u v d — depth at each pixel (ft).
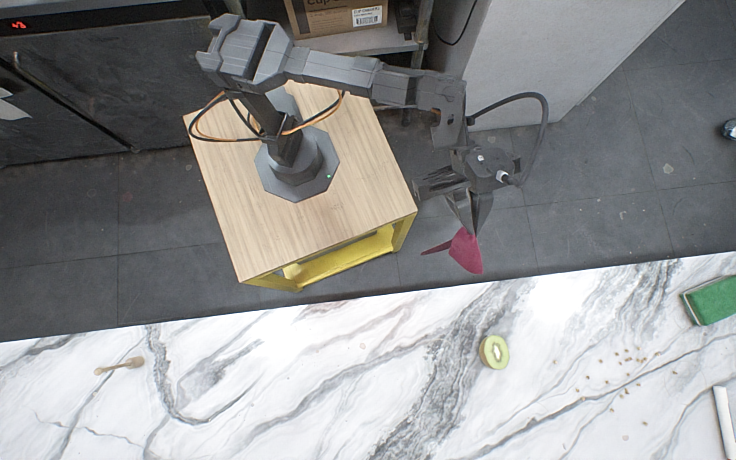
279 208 3.156
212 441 2.233
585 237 5.500
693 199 5.609
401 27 3.896
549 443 2.232
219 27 1.820
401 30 3.938
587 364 2.316
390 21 4.025
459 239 1.982
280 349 2.332
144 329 2.355
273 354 2.327
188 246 5.473
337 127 3.294
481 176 1.429
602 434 2.241
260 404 2.272
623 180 5.665
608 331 2.353
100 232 5.512
